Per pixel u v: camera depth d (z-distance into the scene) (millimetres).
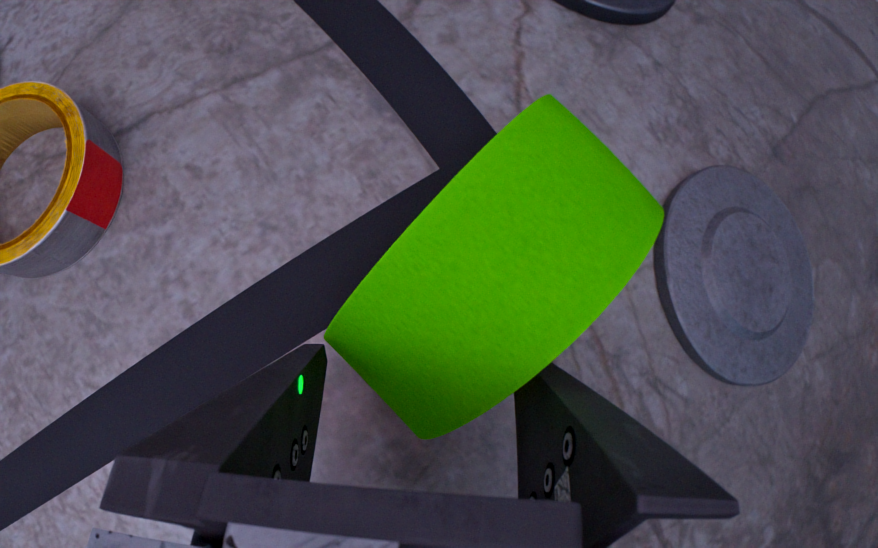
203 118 236
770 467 161
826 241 134
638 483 56
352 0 206
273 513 66
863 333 128
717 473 174
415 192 211
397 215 214
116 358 262
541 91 184
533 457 113
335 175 221
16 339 280
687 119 159
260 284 237
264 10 220
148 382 258
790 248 138
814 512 149
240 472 86
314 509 64
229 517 67
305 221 227
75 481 276
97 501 274
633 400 188
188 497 76
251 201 234
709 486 52
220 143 235
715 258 154
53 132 262
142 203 250
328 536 62
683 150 163
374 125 212
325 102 218
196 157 240
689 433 179
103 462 270
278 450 110
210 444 85
